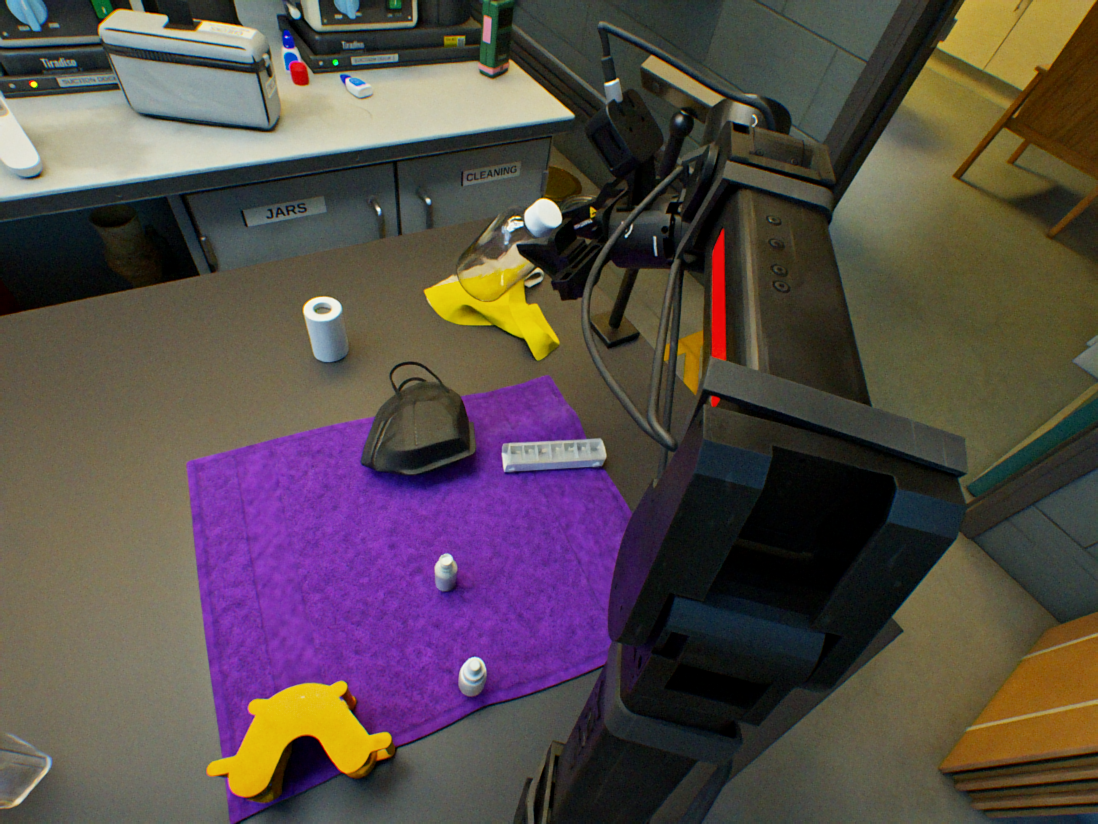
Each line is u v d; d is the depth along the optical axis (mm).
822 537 217
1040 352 2374
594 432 731
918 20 1363
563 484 671
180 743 465
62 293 1076
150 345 703
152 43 734
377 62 1017
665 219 416
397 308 812
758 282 237
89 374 664
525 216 505
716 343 251
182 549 559
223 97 791
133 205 1260
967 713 1387
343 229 992
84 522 560
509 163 1082
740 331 221
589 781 300
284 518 591
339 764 418
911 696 1390
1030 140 3027
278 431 658
